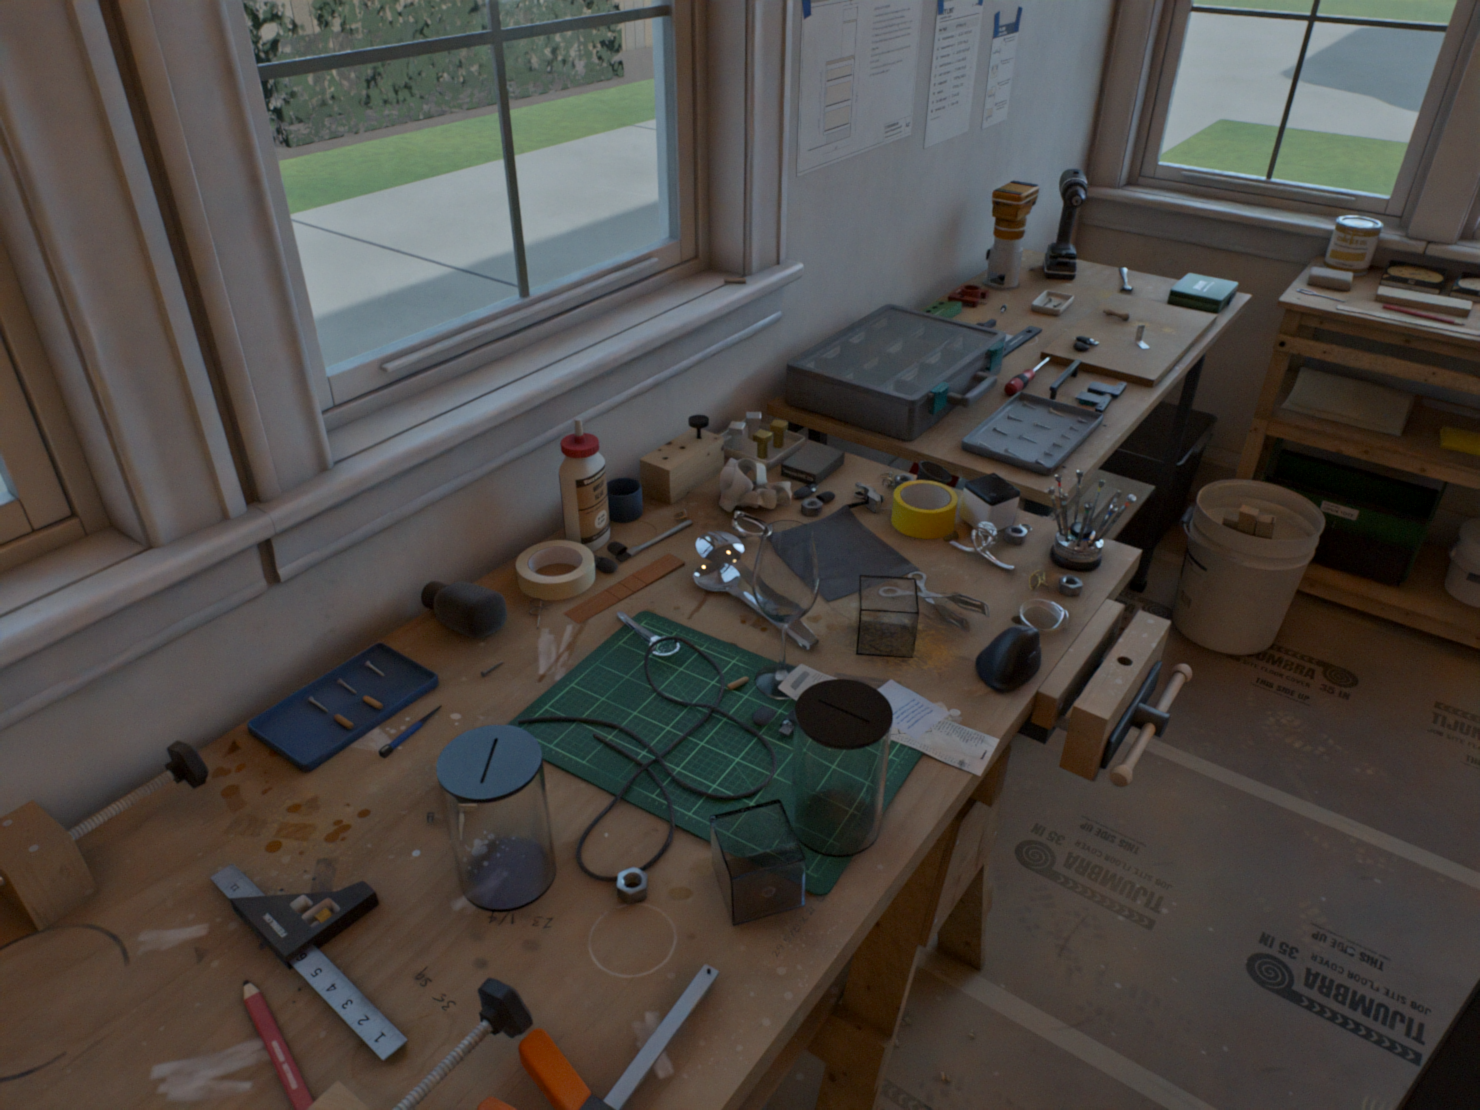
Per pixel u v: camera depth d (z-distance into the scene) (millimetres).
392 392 1442
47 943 1038
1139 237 3179
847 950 1055
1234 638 2754
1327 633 2863
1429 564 2947
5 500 1101
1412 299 2561
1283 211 2956
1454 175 2647
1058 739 2515
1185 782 2401
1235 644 2764
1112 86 3021
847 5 1877
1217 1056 1856
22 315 1044
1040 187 2907
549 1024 970
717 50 1719
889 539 1654
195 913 1068
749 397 2047
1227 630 2747
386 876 1108
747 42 1686
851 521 1692
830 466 1812
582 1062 940
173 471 1132
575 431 1534
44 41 908
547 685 1362
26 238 973
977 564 1598
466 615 1396
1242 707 2613
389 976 1010
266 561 1280
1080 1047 1868
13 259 1013
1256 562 2611
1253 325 3099
